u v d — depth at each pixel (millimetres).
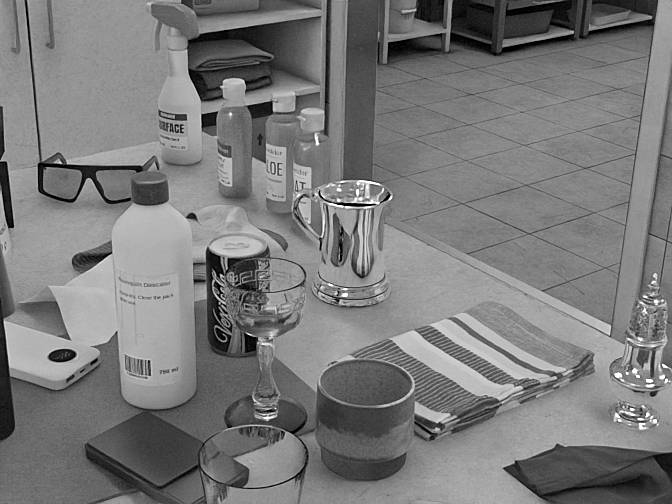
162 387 1081
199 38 3911
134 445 1007
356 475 1000
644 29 6133
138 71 3140
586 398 1140
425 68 5315
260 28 3775
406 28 5442
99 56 3052
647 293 1057
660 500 962
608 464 1009
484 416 1092
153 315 1049
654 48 2564
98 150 3148
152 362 1068
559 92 4995
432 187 3898
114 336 1228
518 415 1108
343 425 978
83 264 1389
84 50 3019
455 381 1141
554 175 4033
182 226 1042
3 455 1022
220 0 3391
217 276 1157
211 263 1157
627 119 4655
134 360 1072
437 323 1249
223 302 1166
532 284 3215
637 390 1068
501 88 5034
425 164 4109
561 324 1284
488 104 4808
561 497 982
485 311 1271
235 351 1186
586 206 3768
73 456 1023
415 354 1192
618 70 5352
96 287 1327
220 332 1182
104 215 1545
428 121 4575
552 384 1151
